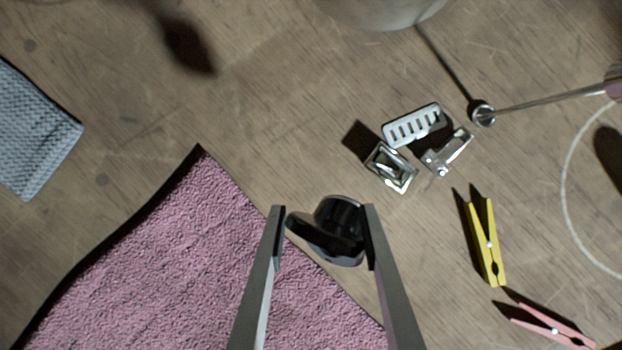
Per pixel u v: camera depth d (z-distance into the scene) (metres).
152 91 0.265
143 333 0.271
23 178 0.261
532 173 0.263
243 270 0.266
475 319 0.270
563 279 0.267
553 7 0.257
